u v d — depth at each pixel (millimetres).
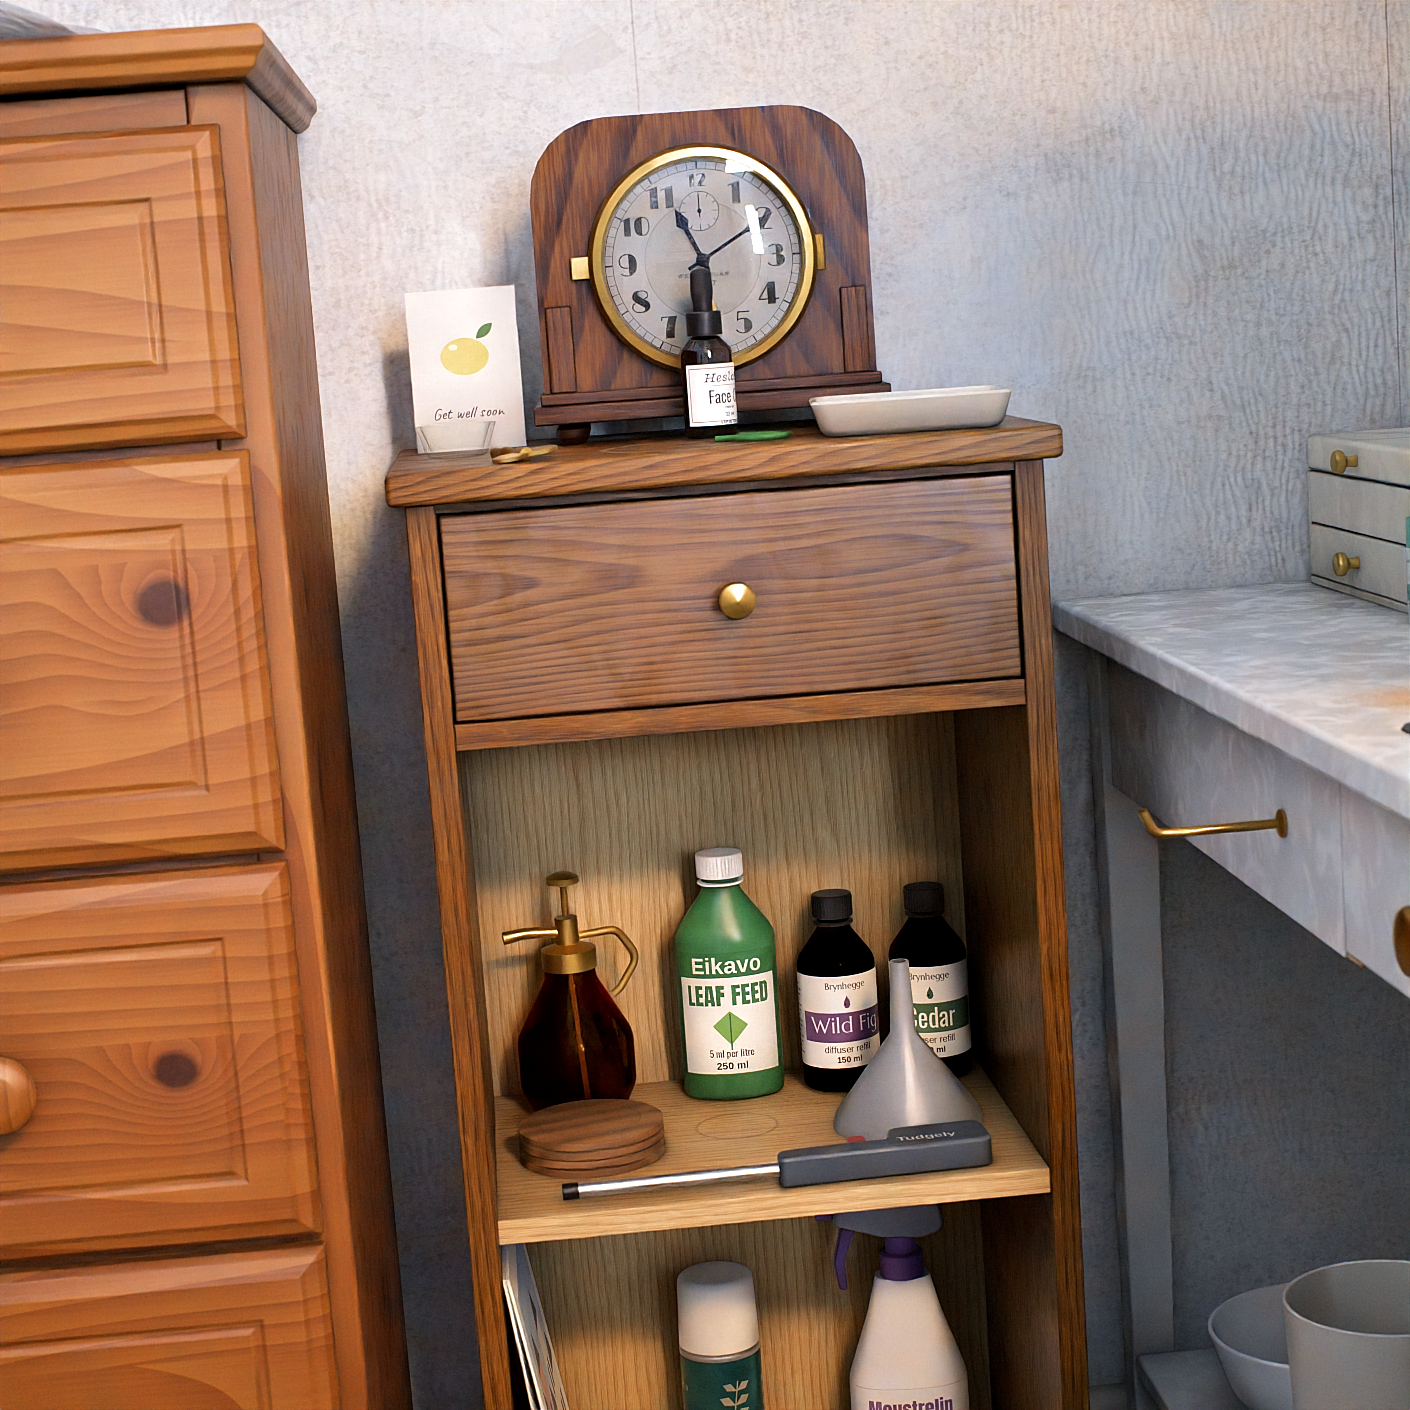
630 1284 1920
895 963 1744
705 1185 1668
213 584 1395
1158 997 1882
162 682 1400
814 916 1840
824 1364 1941
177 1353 1453
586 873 1874
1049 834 1621
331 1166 1465
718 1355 1853
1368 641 1577
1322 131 1869
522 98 1820
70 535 1386
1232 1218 1980
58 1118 1429
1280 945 1953
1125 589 1905
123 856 1416
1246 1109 1969
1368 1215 1989
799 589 1588
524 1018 1885
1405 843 1243
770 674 1594
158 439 1388
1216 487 1900
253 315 1396
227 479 1390
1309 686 1427
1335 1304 1657
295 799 1435
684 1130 1782
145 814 1409
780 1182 1654
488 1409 1644
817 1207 1645
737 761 1871
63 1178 1434
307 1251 1459
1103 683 1844
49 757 1401
